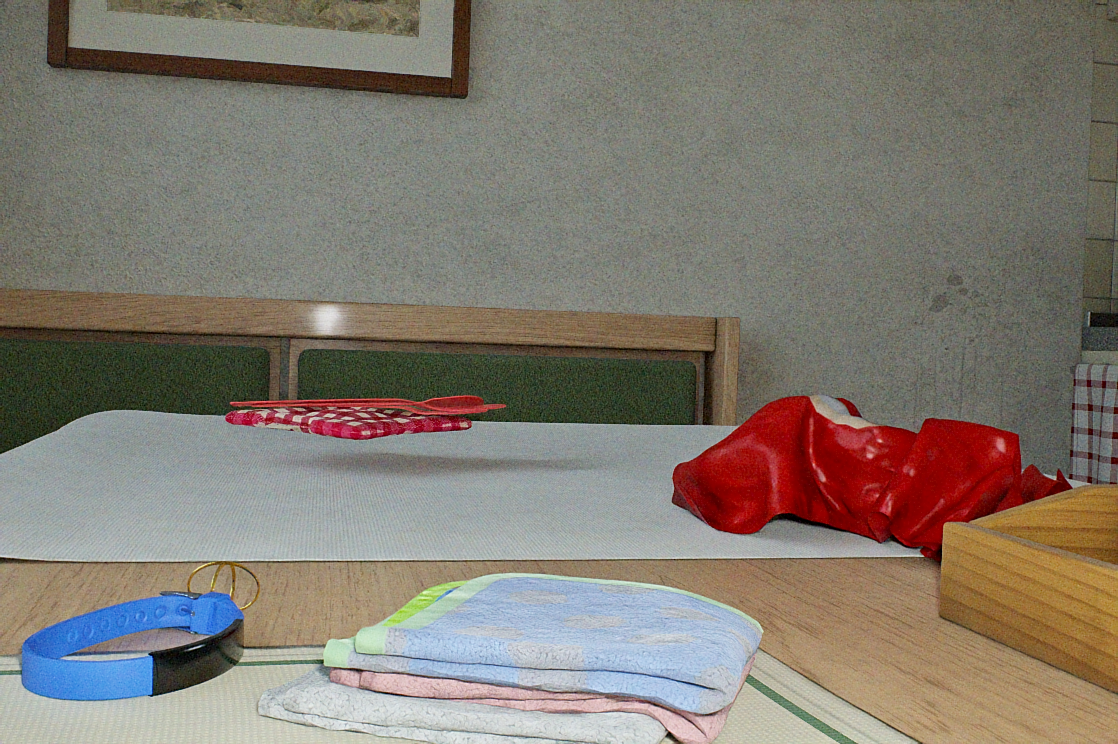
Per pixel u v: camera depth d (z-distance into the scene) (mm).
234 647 350
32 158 1582
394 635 293
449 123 1703
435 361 1634
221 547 533
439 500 706
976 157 1890
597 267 1759
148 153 1614
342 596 453
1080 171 1932
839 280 1845
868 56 1842
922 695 349
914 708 336
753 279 1814
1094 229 1942
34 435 1523
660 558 551
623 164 1762
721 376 1716
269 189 1651
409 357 1628
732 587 496
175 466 821
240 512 632
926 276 1878
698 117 1785
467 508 678
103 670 313
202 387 1567
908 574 537
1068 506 453
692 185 1787
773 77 1809
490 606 343
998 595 414
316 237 1668
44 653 343
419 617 327
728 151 1797
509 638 305
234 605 390
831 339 1846
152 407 1554
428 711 290
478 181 1715
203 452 918
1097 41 1931
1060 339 1935
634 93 1762
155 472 783
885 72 1850
